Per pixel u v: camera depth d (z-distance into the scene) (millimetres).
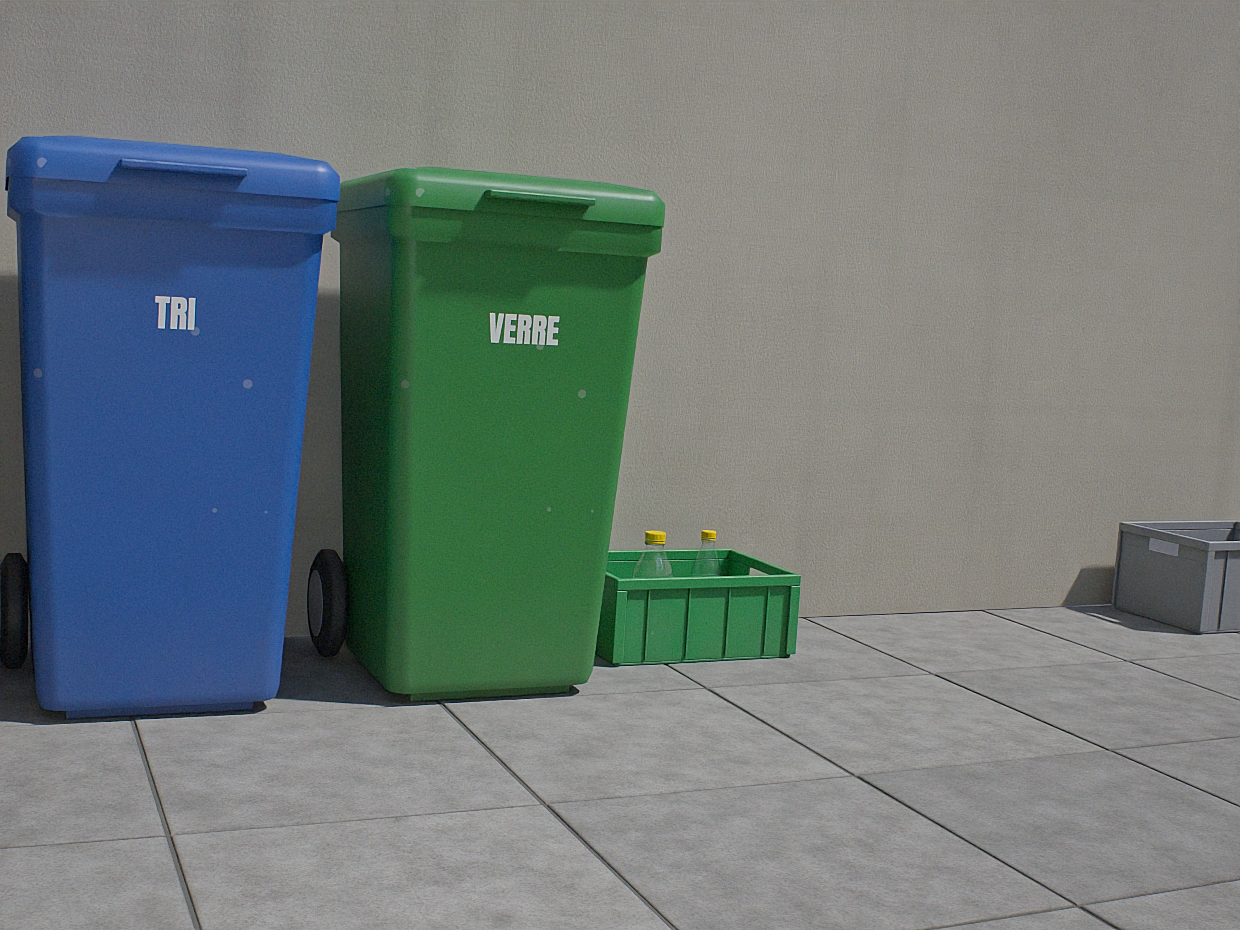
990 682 2798
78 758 2046
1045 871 1837
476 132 2862
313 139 2737
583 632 2513
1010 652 3065
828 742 2349
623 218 2369
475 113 2856
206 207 2112
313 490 2821
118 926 1523
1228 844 1966
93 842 1746
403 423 2318
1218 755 2387
